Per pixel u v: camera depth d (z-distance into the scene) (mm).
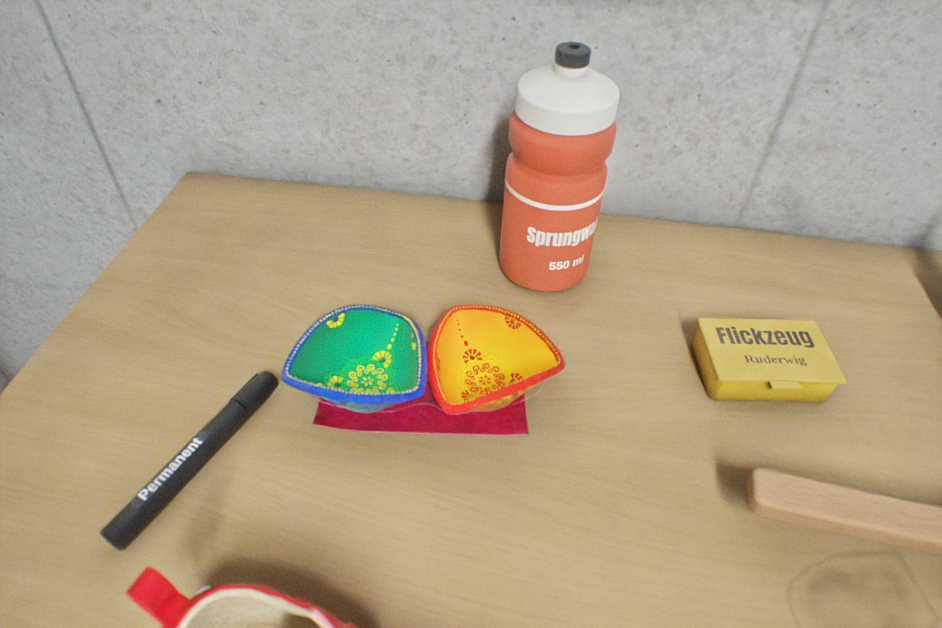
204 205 565
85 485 365
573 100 381
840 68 451
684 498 368
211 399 412
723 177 530
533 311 477
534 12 457
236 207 564
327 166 584
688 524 356
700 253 530
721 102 484
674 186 543
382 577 332
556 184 419
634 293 493
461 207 570
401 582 330
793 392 411
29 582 324
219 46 513
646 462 385
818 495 330
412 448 389
